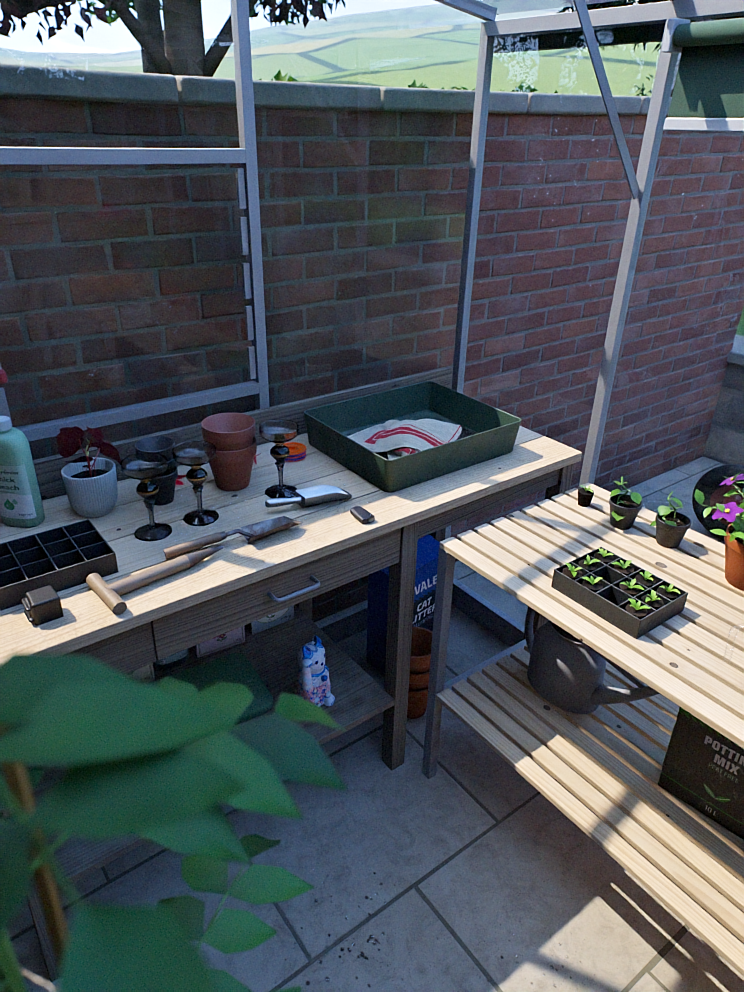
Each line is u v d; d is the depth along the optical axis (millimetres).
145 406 1831
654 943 1725
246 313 1911
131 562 1506
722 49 1540
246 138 1726
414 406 2265
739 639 1458
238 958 1667
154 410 1849
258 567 1499
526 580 1630
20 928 1722
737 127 1546
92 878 1829
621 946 1715
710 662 1394
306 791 2064
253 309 1916
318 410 2049
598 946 1713
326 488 1785
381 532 1673
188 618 1463
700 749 1591
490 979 1643
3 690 258
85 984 195
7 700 255
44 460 1697
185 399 1890
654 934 1743
